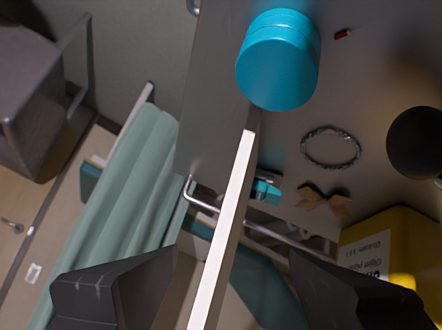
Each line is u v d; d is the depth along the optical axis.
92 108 2.060
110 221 1.014
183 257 2.096
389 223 0.322
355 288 0.094
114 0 1.206
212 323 0.233
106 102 1.936
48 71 1.123
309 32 0.176
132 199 1.091
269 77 0.191
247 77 0.198
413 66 0.180
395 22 0.161
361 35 0.178
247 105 0.274
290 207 0.426
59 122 1.549
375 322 0.086
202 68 0.252
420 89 0.193
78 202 1.840
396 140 0.171
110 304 0.097
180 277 2.042
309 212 0.419
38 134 1.314
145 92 1.577
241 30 0.207
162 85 1.614
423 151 0.156
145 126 1.226
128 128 1.203
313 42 0.176
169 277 0.158
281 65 0.180
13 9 1.399
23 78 1.052
